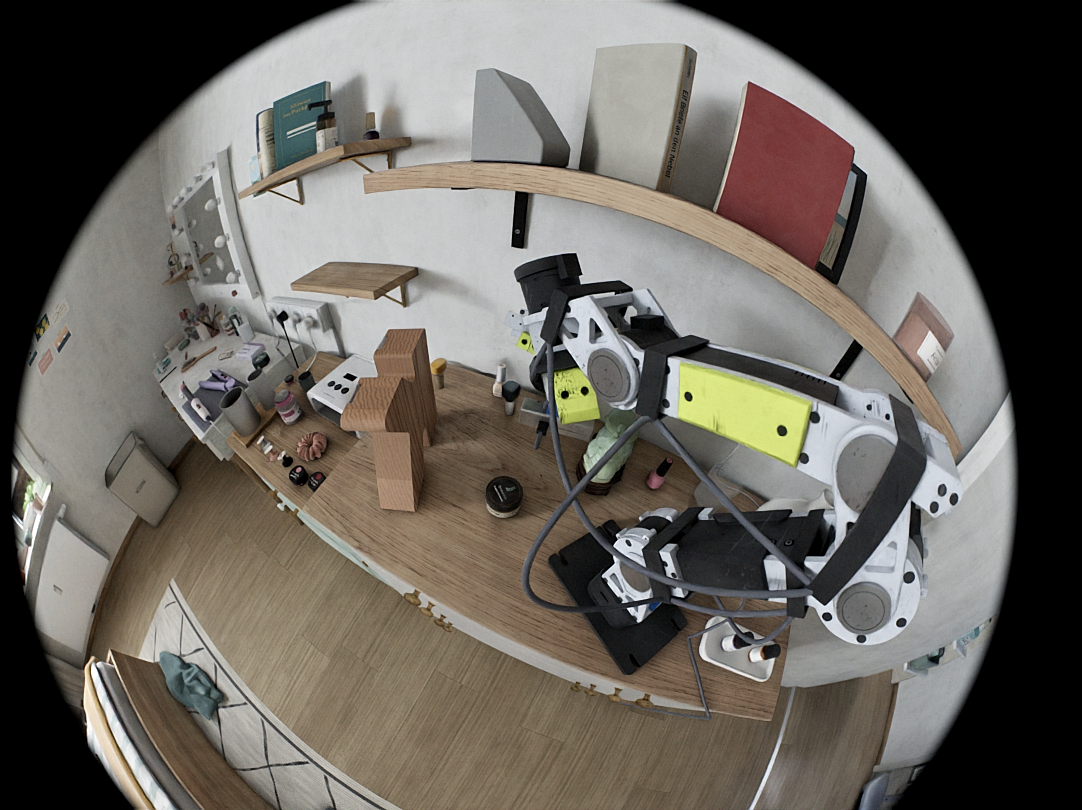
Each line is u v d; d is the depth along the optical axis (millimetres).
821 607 127
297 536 1289
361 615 1141
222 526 1249
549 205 352
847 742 639
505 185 206
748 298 321
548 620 411
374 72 160
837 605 108
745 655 373
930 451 57
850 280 193
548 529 203
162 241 579
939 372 132
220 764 529
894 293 143
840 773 507
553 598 429
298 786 647
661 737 921
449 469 533
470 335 624
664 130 129
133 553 994
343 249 543
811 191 104
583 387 288
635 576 300
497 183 206
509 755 889
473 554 456
